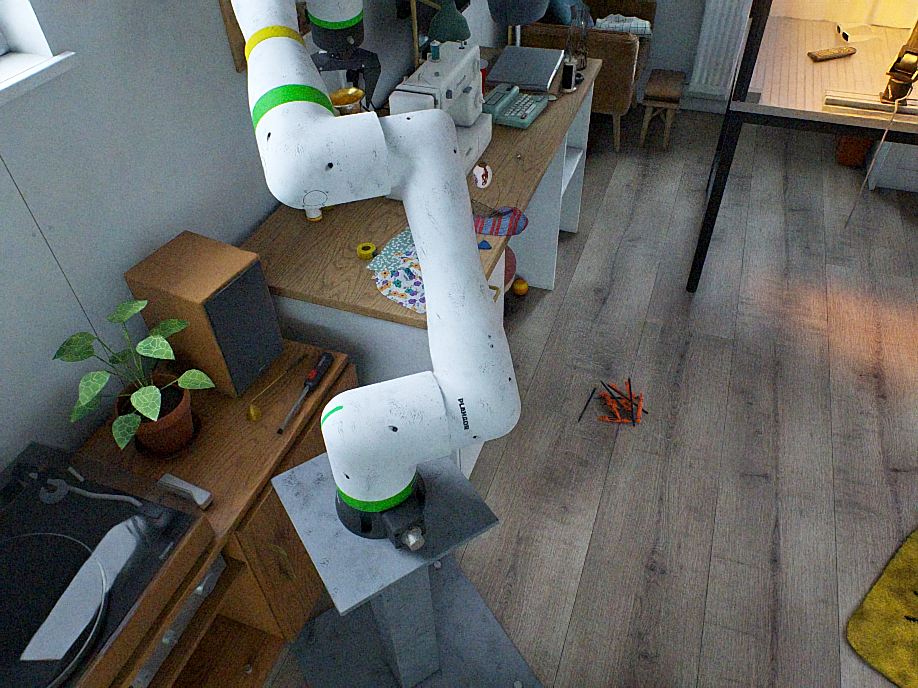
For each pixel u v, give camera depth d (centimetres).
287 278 158.8
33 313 121.7
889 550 186.8
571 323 256.9
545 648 169.7
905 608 173.8
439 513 115.1
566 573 184.0
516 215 171.6
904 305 260.1
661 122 374.6
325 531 113.1
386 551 110.2
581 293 269.5
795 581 180.9
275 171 96.3
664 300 265.3
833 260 281.4
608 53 314.6
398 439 99.1
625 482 204.7
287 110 97.7
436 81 168.4
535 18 264.3
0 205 111.3
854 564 184.0
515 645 170.4
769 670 164.7
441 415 100.3
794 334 249.8
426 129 100.1
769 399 227.3
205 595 121.9
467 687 162.2
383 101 234.5
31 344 122.7
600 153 350.9
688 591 179.6
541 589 180.9
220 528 121.3
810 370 236.5
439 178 100.6
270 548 133.5
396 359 160.8
